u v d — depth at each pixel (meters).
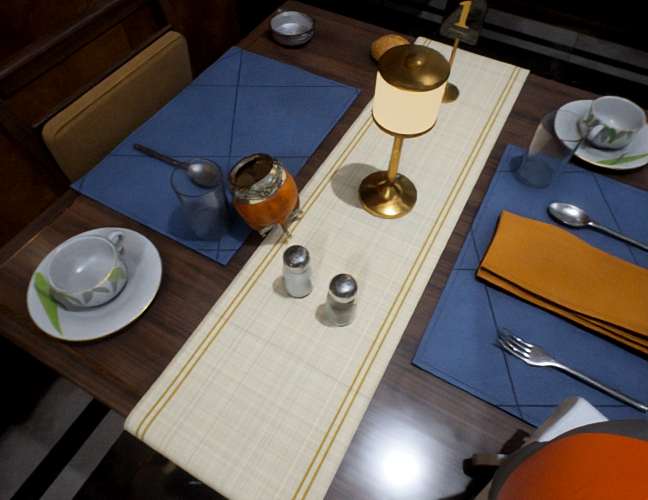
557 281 0.611
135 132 0.776
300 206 0.695
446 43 2.242
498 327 0.588
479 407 0.532
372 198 0.689
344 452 0.501
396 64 0.506
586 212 0.697
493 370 0.555
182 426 0.511
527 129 0.804
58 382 1.276
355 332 0.582
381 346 0.571
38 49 0.712
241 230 0.666
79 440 1.192
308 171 0.739
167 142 0.768
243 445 0.503
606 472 0.196
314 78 0.872
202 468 0.488
